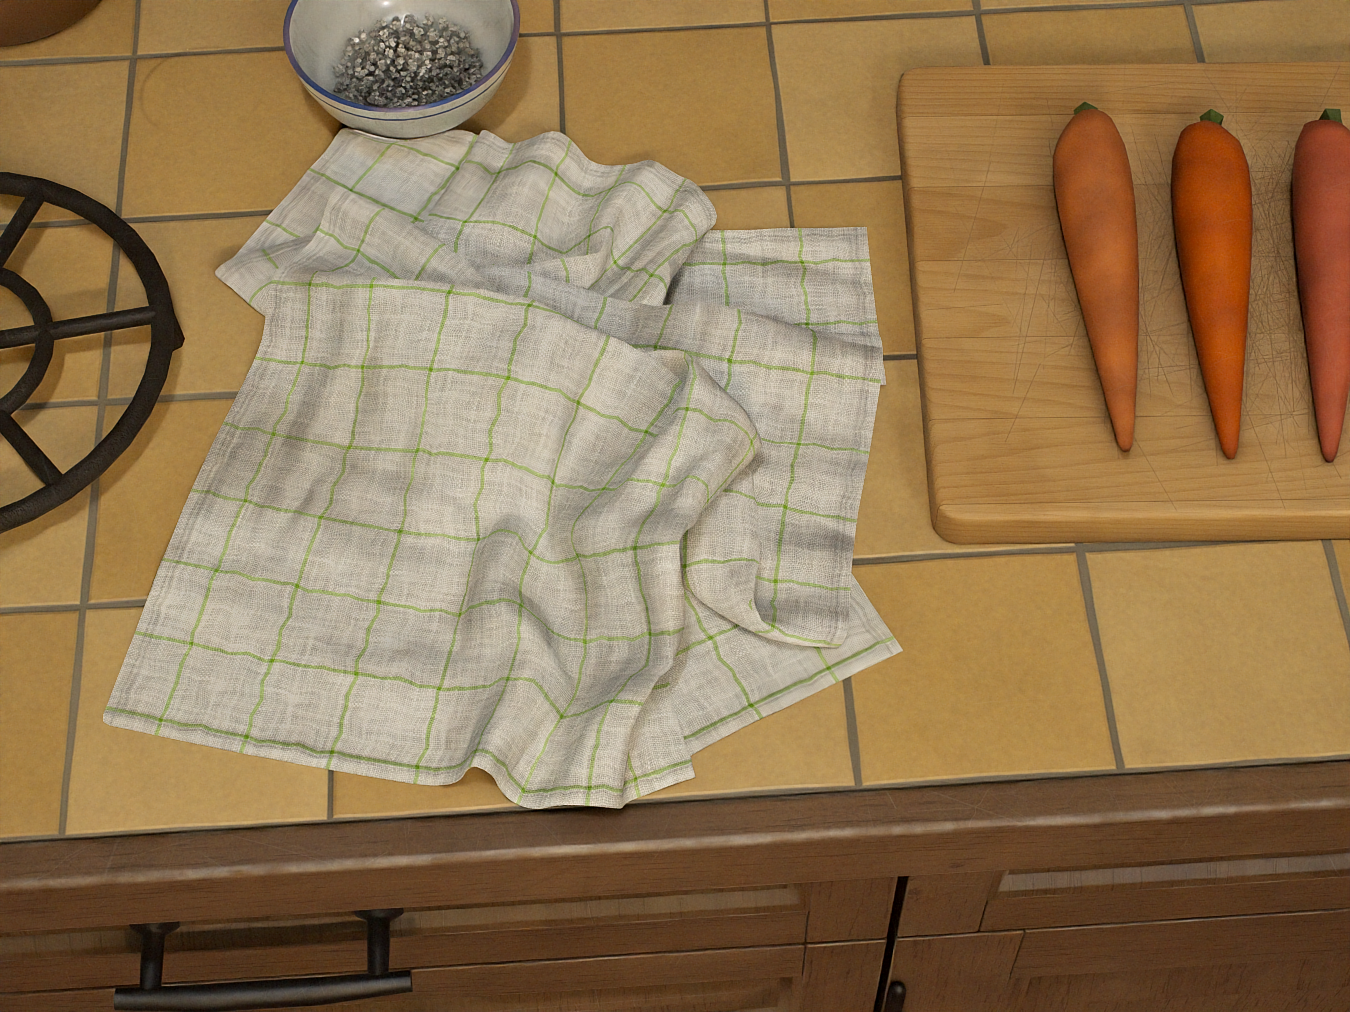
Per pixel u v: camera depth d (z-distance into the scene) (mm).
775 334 959
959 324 956
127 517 932
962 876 973
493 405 916
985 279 969
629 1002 1084
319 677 888
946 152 1008
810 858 866
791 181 1028
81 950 984
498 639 884
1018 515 904
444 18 1057
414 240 968
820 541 920
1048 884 996
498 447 916
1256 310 959
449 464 916
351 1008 1076
